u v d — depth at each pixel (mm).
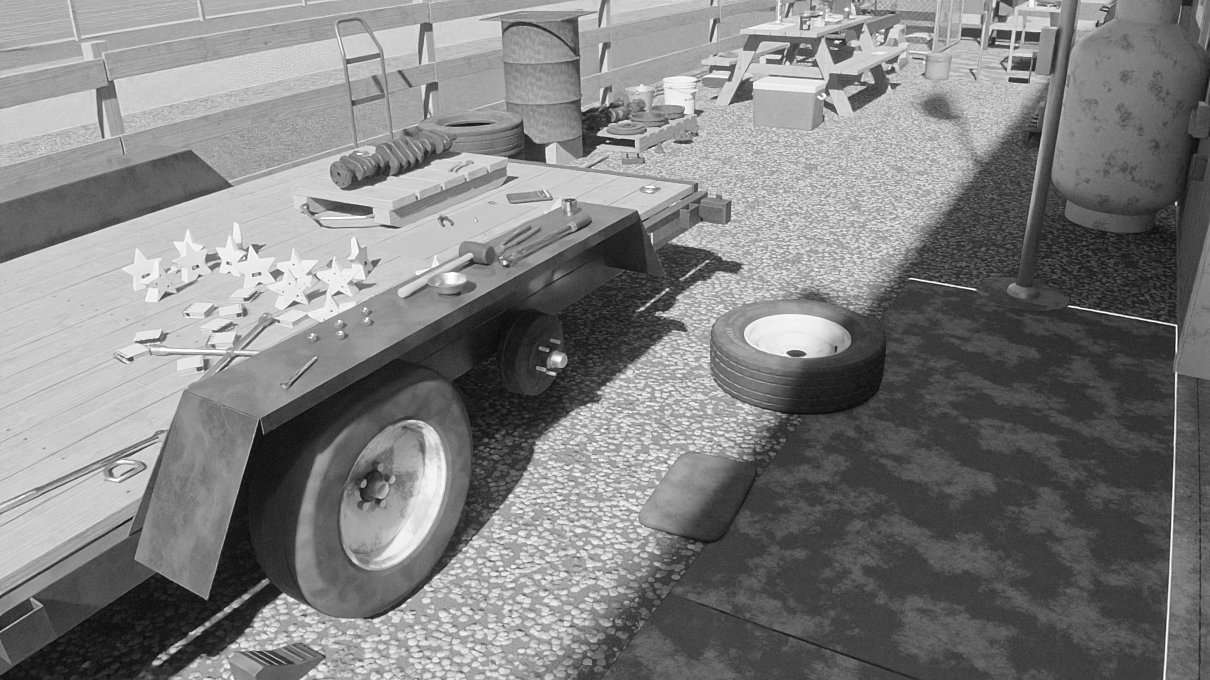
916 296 4329
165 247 3559
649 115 7592
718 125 7955
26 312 2985
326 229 3695
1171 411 3271
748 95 9275
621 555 2631
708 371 3673
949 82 9897
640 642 2309
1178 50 4611
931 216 5464
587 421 3337
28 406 2365
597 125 7313
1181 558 2513
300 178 4474
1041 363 3657
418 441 2463
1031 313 4116
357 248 3144
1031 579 2468
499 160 4127
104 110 4297
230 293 3075
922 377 3576
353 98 5680
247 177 5111
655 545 2669
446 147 4135
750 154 6961
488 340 2916
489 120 6322
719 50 10218
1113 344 3800
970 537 2650
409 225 3702
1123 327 3954
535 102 6492
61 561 1950
